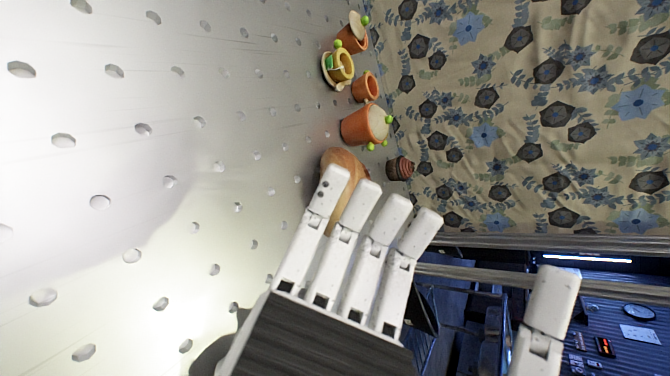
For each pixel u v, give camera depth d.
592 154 0.440
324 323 0.102
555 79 0.430
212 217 0.256
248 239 0.286
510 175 0.526
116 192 0.198
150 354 0.206
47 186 0.170
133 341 0.198
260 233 0.300
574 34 0.398
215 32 0.275
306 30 0.399
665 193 0.407
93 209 0.186
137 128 0.221
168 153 0.229
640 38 0.363
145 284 0.208
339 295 0.409
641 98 0.384
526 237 0.535
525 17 0.422
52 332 0.166
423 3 0.498
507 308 1.945
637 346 3.041
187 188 0.239
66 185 0.177
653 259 3.832
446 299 3.210
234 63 0.291
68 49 0.183
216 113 0.269
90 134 0.189
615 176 0.434
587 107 0.421
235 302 0.274
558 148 0.464
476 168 0.559
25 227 0.161
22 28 0.167
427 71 0.541
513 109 0.480
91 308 0.181
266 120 0.321
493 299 3.914
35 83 0.169
